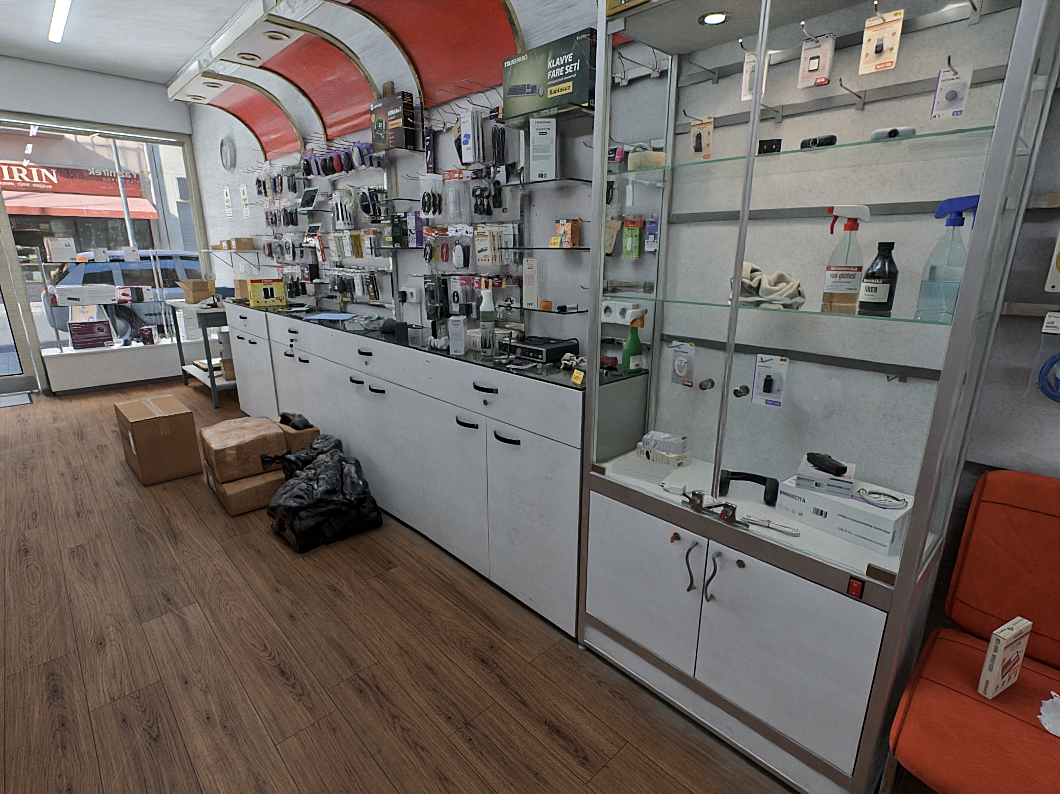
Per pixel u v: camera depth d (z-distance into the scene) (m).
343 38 3.204
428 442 2.463
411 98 2.700
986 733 1.069
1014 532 1.255
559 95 1.972
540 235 2.304
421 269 3.020
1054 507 1.203
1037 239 1.199
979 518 1.303
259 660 1.895
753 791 1.445
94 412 4.732
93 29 4.162
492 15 2.135
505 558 2.186
